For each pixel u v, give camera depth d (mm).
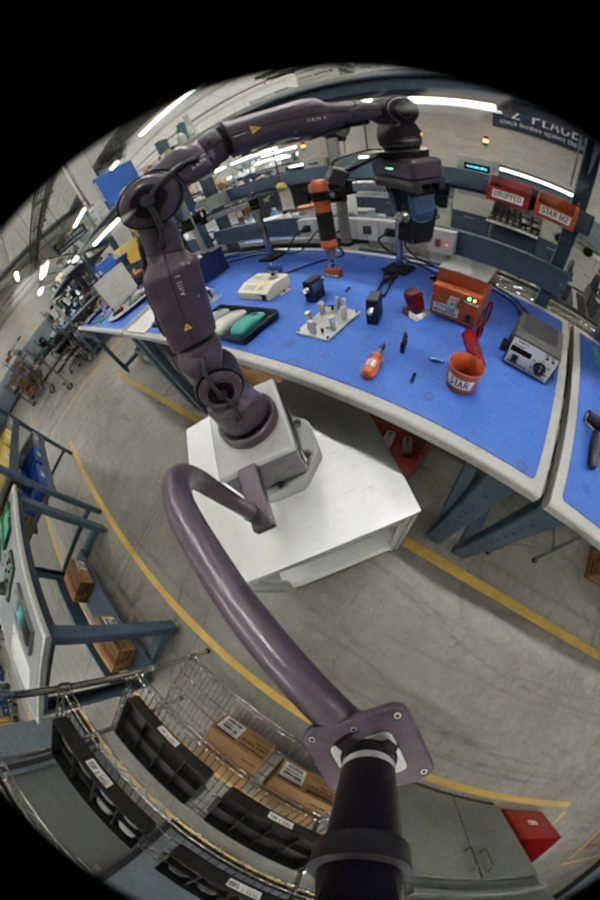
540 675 970
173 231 128
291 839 413
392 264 642
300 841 409
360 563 1255
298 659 129
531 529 560
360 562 1149
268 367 545
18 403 3783
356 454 646
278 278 608
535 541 1180
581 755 713
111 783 229
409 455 1366
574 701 871
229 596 136
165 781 478
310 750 106
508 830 453
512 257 449
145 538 1427
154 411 1763
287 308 611
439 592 1175
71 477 1754
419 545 1249
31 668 371
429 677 1061
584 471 391
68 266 1106
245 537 615
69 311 2060
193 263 175
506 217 1093
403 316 550
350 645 1148
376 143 1043
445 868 264
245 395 407
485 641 1076
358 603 1202
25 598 454
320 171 376
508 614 1098
